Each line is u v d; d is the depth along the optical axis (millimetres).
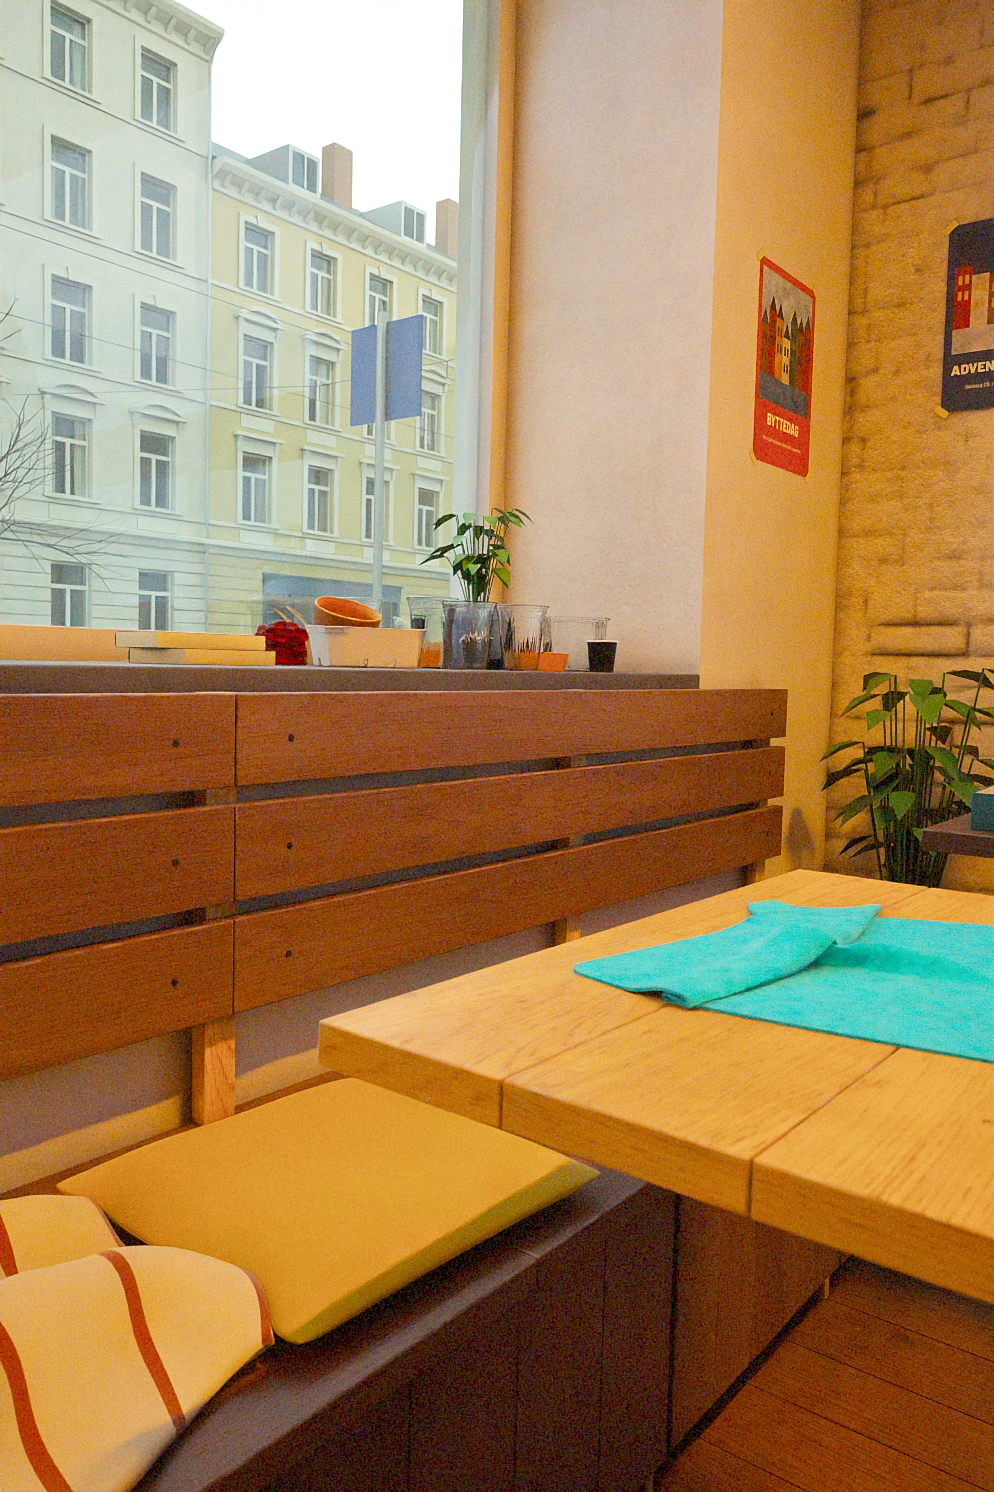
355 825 1395
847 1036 654
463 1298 938
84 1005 1109
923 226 2595
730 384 2246
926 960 787
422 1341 882
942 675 2607
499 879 1637
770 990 739
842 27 2578
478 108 2432
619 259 2291
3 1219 917
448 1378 944
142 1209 998
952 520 2579
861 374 2701
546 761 1818
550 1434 1076
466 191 2530
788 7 2351
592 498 2354
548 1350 1064
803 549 2582
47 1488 696
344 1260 905
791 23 2366
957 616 2582
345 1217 958
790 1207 479
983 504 2537
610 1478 1174
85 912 1104
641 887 1967
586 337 2348
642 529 2282
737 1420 1433
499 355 2450
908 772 2575
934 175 2575
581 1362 1113
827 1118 536
